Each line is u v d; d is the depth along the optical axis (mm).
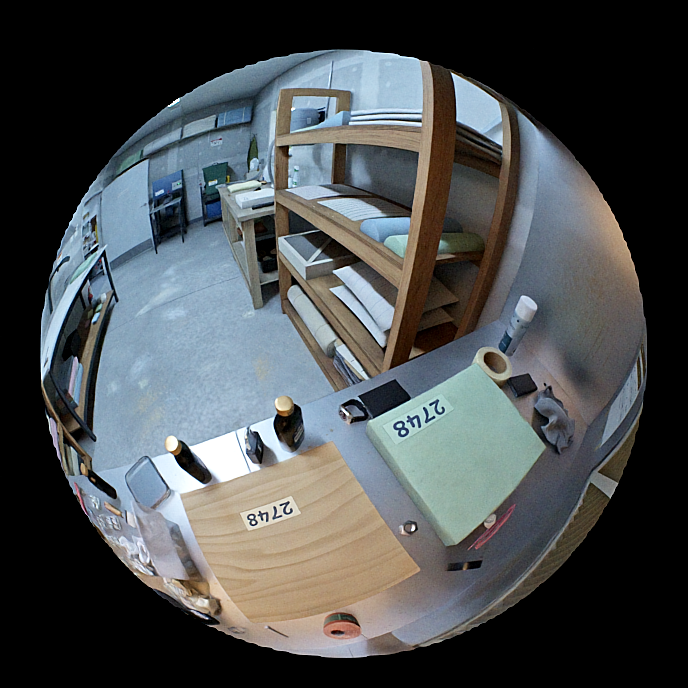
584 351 529
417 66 404
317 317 1721
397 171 1160
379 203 1111
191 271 2715
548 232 525
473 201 864
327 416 580
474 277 1049
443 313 1168
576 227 401
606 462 206
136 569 158
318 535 386
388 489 468
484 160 642
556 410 517
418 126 433
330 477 472
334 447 517
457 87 423
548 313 646
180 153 2802
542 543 219
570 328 571
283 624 220
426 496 410
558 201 417
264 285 2467
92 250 2446
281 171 1336
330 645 169
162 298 2337
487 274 881
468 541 370
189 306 2229
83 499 216
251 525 384
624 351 331
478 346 761
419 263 668
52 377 563
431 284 1053
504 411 538
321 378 1744
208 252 3069
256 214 1608
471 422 520
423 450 477
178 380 1639
